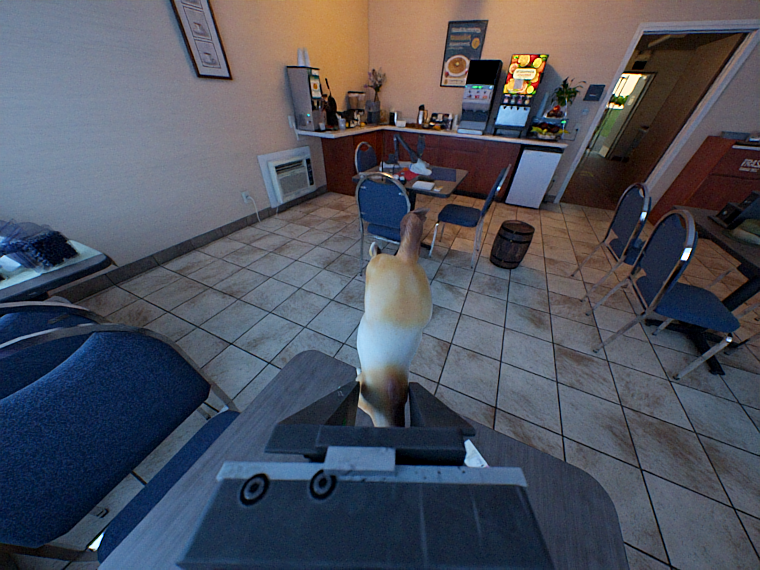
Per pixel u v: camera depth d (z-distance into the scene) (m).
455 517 0.068
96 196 1.744
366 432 0.084
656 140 3.571
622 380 1.487
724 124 2.922
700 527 0.976
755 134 2.871
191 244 2.402
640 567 0.883
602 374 1.514
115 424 0.574
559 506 0.433
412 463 0.085
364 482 0.075
